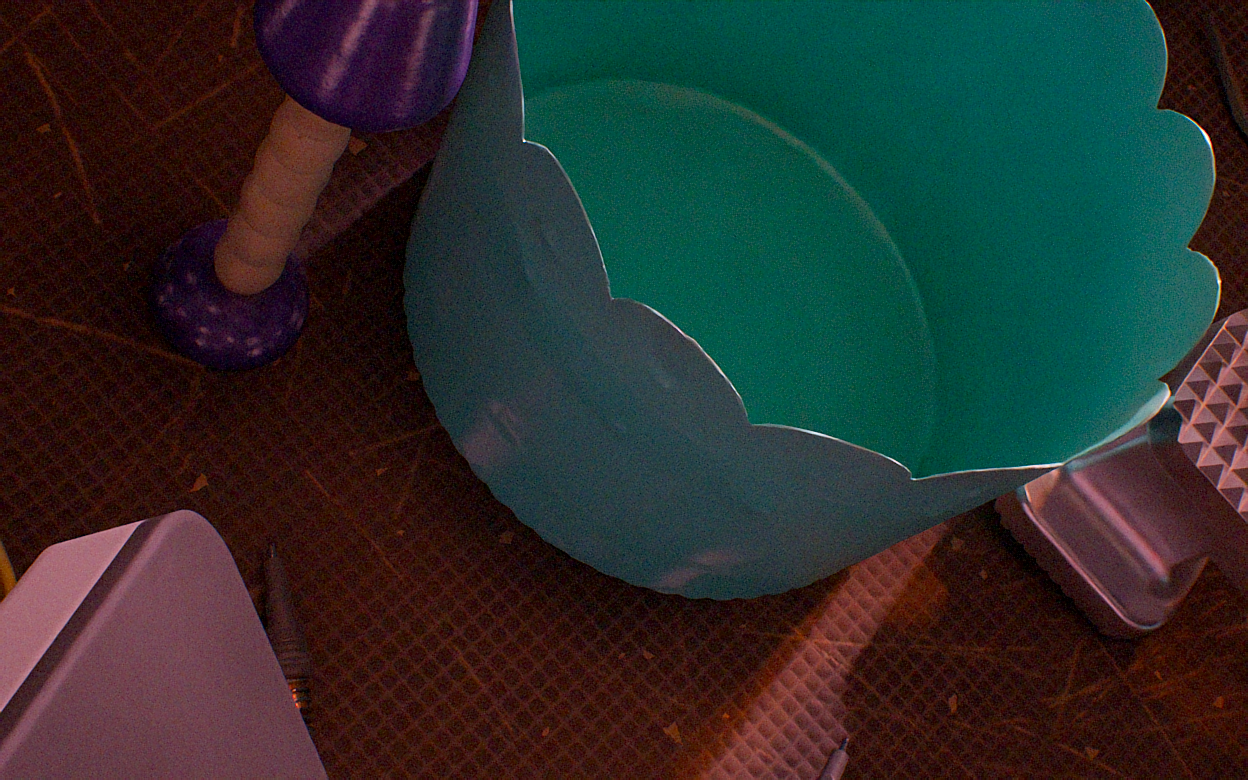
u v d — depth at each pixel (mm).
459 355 520
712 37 602
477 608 529
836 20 590
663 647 544
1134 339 520
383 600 521
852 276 615
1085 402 524
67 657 83
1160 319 514
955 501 477
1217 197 688
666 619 548
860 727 556
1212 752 595
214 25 572
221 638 97
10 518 494
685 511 494
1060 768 574
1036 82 564
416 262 541
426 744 509
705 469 470
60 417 509
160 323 525
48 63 548
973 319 598
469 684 520
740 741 541
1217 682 606
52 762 80
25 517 496
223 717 95
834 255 616
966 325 601
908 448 597
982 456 560
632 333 446
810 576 544
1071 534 584
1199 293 503
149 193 543
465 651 523
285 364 537
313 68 412
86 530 500
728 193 611
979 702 573
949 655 576
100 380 517
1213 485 527
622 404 467
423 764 507
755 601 560
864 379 600
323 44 407
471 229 493
